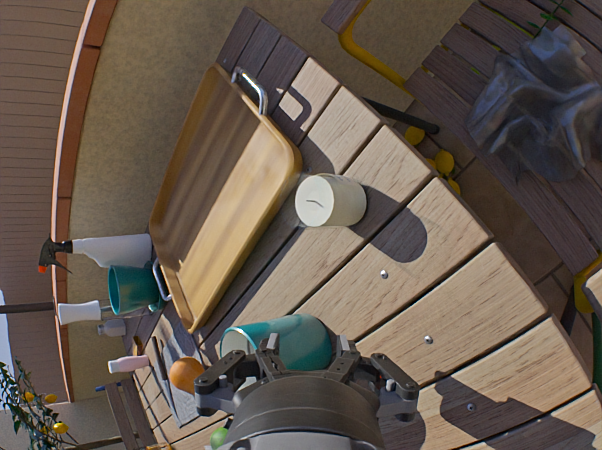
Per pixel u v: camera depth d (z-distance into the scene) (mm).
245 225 466
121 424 1227
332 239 353
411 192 284
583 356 633
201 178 567
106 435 2010
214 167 532
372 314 315
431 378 264
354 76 841
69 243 661
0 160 2744
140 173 785
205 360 589
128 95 605
